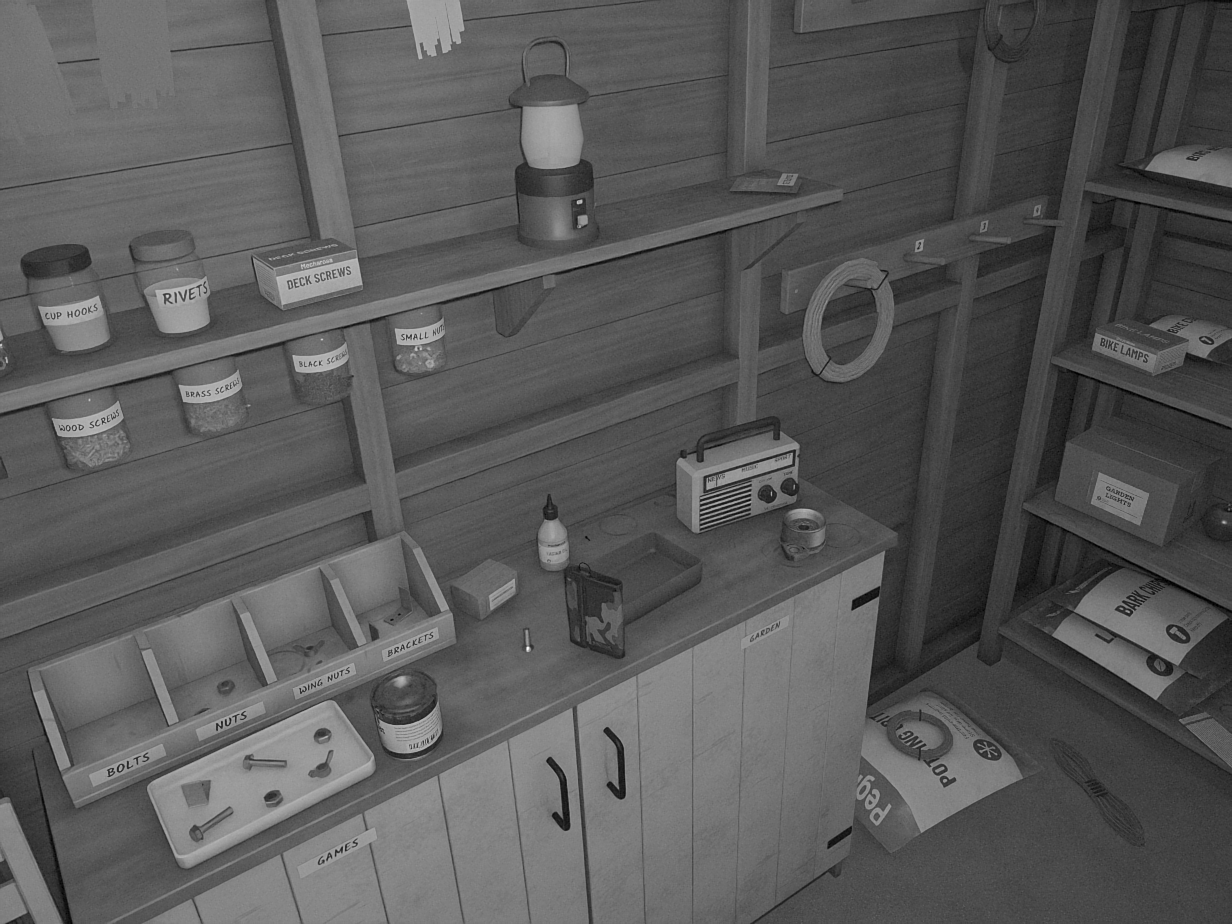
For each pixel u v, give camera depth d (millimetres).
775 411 1944
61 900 1466
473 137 1365
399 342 1245
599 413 1629
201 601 1405
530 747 1359
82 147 1107
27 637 1285
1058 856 2119
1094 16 2026
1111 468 2233
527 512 1684
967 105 1913
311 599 1434
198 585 1393
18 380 987
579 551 1639
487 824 1371
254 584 1443
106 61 1087
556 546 1568
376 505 1454
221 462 1342
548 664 1400
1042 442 2324
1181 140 2153
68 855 1145
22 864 1283
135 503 1297
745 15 1494
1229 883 2048
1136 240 2275
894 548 2384
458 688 1364
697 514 1638
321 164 1217
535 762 1377
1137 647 2353
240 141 1197
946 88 1861
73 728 1304
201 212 1204
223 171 1200
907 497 2329
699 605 1503
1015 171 2078
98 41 1076
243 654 1406
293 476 1411
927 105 1850
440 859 1344
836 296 1815
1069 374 2532
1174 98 2113
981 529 2587
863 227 1881
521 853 1441
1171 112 2127
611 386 1681
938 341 2148
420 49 1277
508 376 1553
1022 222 2051
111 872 1123
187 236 1048
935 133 1893
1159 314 2380
